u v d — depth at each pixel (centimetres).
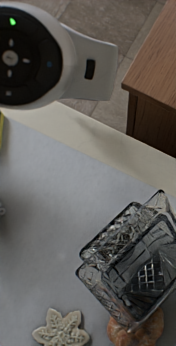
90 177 72.7
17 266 67.0
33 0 165.1
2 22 28.5
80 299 67.1
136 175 74.1
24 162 71.6
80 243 69.4
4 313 64.8
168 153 96.1
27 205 69.8
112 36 166.2
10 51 29.3
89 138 74.7
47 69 30.7
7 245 67.6
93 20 166.8
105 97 46.3
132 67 74.1
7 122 73.1
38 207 69.9
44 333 63.9
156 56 75.5
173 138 87.4
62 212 70.3
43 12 31.8
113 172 73.5
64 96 44.1
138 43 167.1
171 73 75.0
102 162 73.8
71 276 67.8
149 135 91.4
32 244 68.2
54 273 67.5
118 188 72.9
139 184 73.6
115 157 74.4
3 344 63.7
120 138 75.5
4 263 66.8
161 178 74.7
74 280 67.7
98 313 66.9
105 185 72.7
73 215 70.5
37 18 29.6
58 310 66.1
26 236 68.4
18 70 29.8
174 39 77.0
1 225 68.3
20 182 70.6
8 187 70.1
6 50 29.2
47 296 66.4
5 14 28.5
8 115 73.5
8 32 28.8
